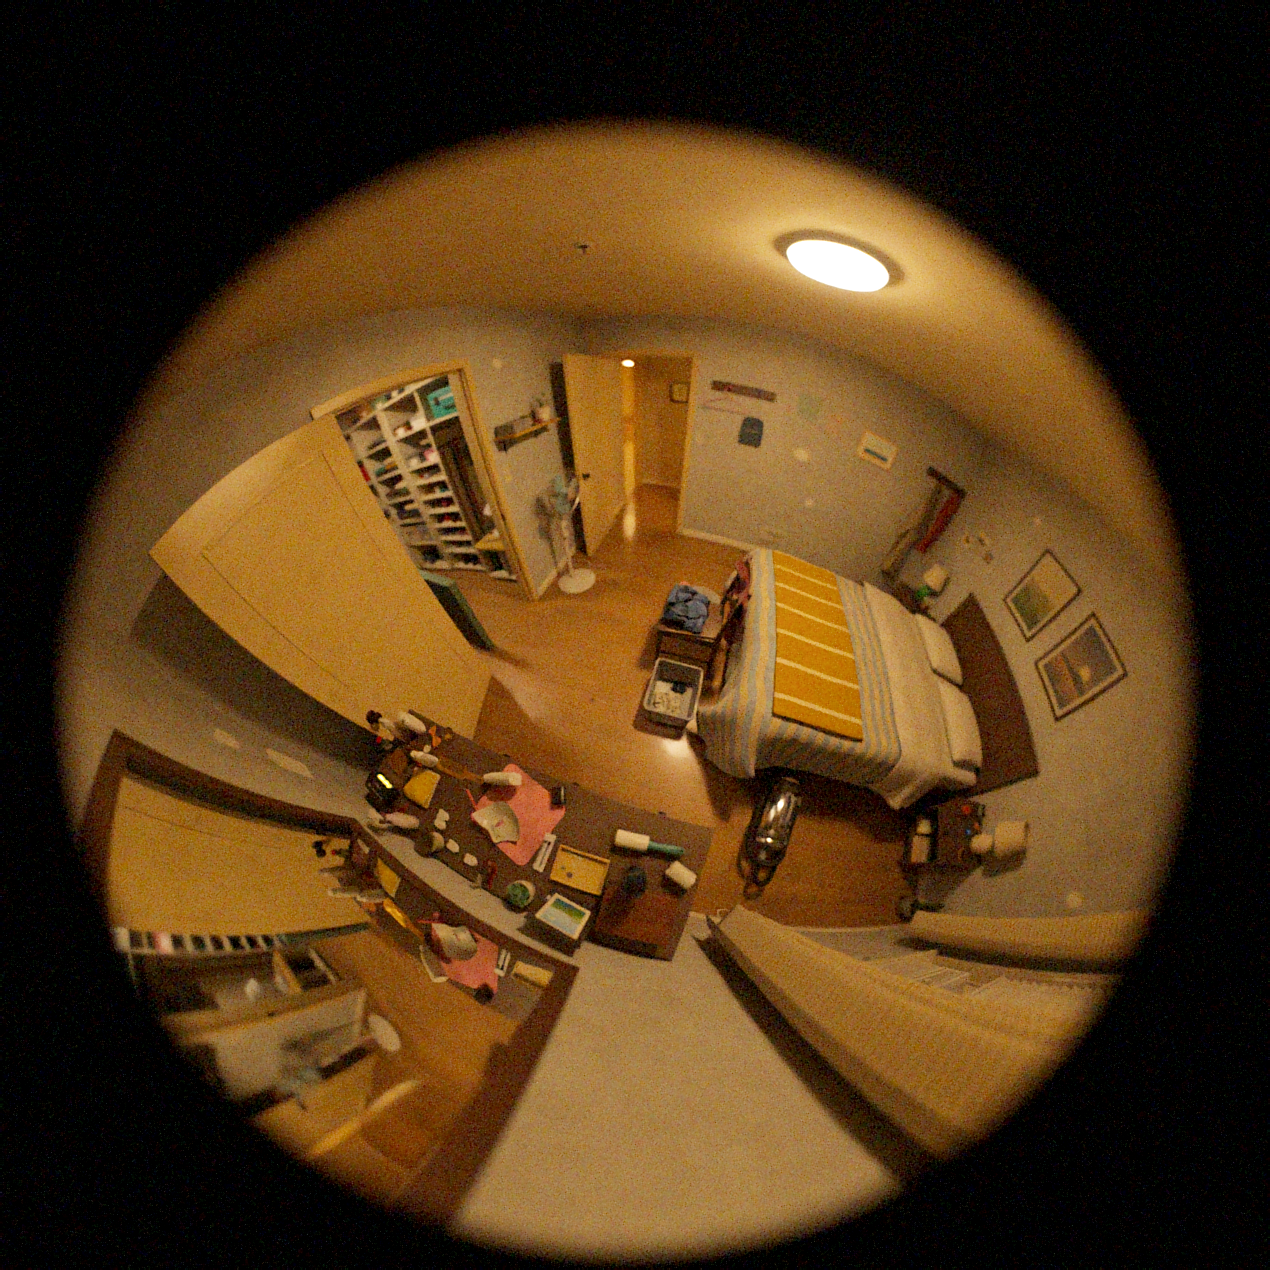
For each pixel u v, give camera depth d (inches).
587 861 30.87
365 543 30.11
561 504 71.27
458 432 60.27
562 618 93.25
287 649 19.53
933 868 41.53
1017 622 27.33
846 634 56.62
